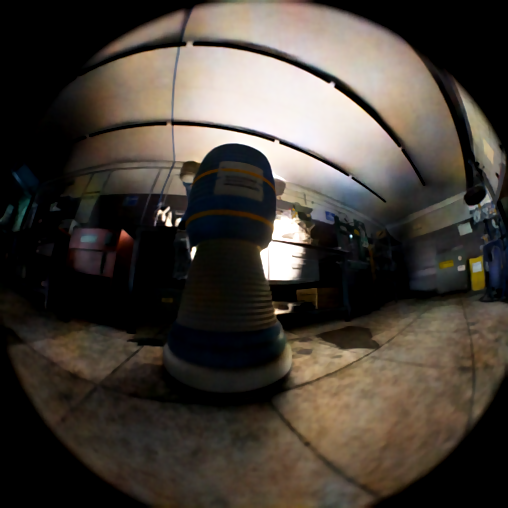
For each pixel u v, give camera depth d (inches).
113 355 17.38
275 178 35.24
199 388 13.79
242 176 23.57
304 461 4.57
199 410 11.37
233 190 22.59
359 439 5.32
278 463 4.69
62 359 6.52
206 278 20.87
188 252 34.75
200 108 44.28
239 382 14.60
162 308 40.58
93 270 35.26
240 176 23.46
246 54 18.43
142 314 36.21
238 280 21.50
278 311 59.97
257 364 17.53
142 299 59.02
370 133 50.34
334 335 44.34
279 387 17.86
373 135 50.85
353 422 7.92
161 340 34.35
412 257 120.60
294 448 6.31
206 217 21.97
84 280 46.00
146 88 22.51
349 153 69.91
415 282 115.00
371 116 37.43
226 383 14.21
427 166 51.69
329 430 7.83
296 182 105.71
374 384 13.46
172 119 44.52
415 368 12.34
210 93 36.86
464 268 48.49
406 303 88.07
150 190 68.97
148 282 61.74
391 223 147.76
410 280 121.62
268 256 56.57
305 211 98.13
